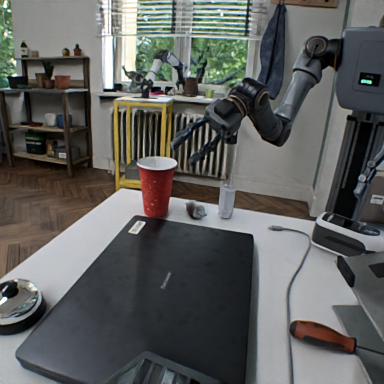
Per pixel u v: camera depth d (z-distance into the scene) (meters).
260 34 2.130
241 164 2.573
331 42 0.844
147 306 0.315
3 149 3.337
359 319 0.322
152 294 0.334
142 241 0.443
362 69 0.803
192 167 2.564
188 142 2.500
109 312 0.301
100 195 2.357
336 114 1.905
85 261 0.412
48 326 0.272
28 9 2.578
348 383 0.247
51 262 0.401
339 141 1.964
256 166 2.540
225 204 0.557
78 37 2.549
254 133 2.439
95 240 0.468
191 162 0.584
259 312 0.339
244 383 0.232
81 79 2.703
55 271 0.383
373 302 0.256
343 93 0.865
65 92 2.349
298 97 0.895
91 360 0.242
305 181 2.460
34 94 2.923
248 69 2.453
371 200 2.097
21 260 1.461
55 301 0.330
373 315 0.242
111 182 2.647
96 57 2.576
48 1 2.492
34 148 2.883
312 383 0.248
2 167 2.859
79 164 2.775
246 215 0.594
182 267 0.389
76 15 2.473
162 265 0.390
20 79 2.552
